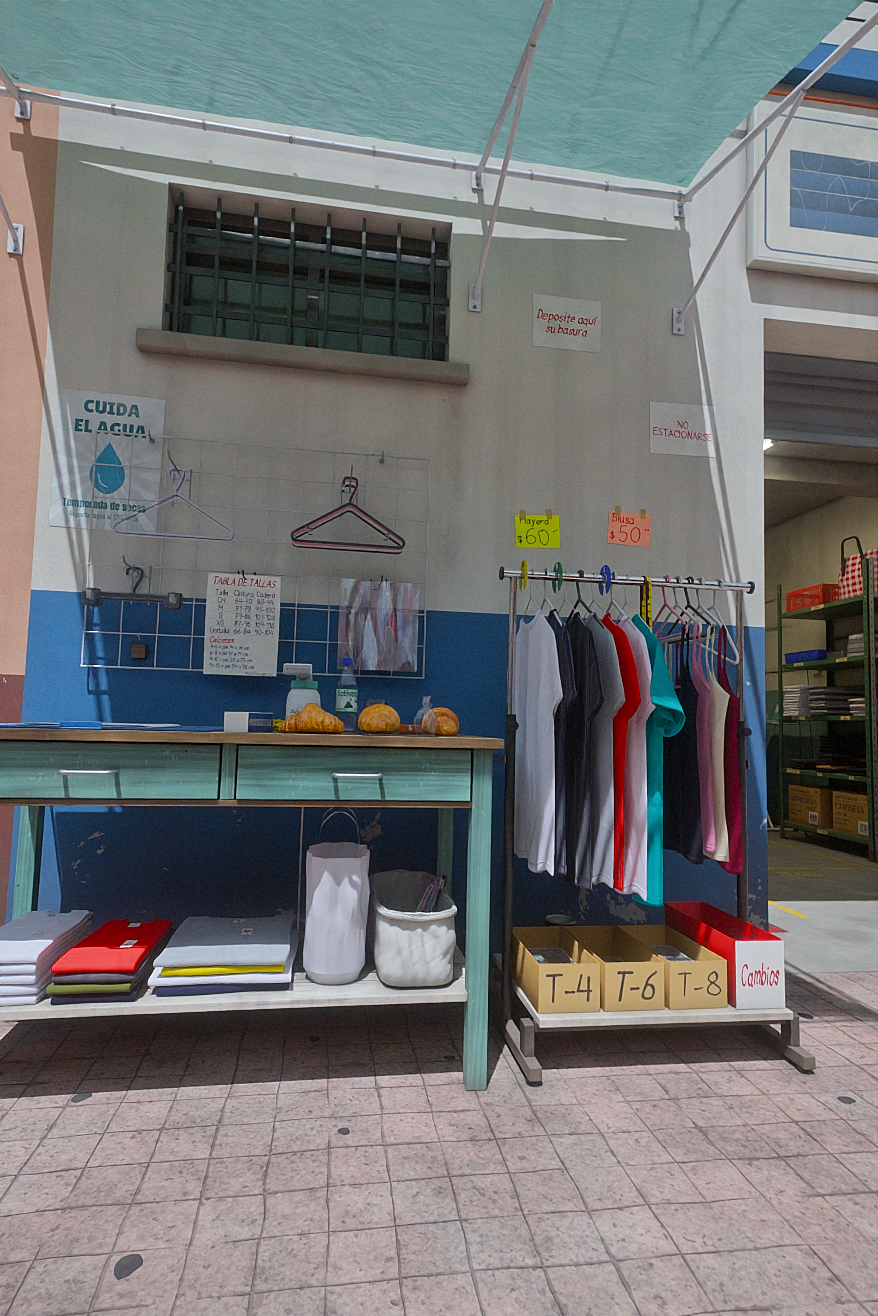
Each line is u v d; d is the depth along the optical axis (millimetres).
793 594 5358
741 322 2511
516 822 1984
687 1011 1685
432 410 2312
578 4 1642
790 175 2524
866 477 4778
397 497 2245
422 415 2306
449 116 2108
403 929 1587
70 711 2075
